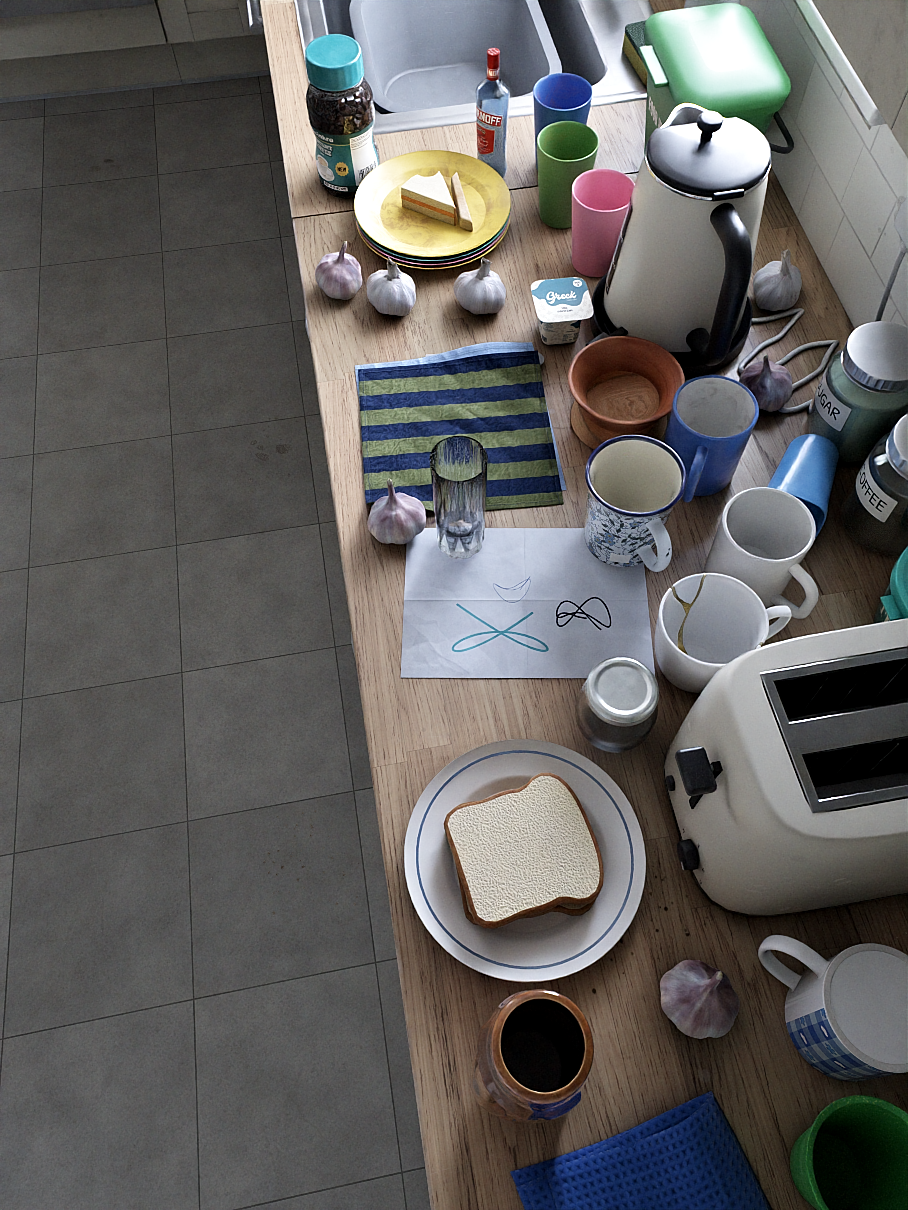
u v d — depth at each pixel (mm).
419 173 1213
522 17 1528
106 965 1645
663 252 964
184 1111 1537
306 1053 1574
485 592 943
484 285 1091
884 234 1022
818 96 1111
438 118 1300
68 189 2625
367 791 1788
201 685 1898
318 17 1417
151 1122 1531
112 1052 1580
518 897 764
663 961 774
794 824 635
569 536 974
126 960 1648
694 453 938
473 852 781
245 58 2817
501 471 1013
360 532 980
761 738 664
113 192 2618
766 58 1079
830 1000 671
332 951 1650
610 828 813
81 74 2778
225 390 2273
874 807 640
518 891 766
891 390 916
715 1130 698
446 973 771
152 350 2337
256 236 2531
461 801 827
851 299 1105
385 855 818
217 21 2656
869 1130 669
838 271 1124
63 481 2147
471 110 1310
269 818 1765
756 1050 743
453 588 945
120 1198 1483
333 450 1032
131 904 1694
